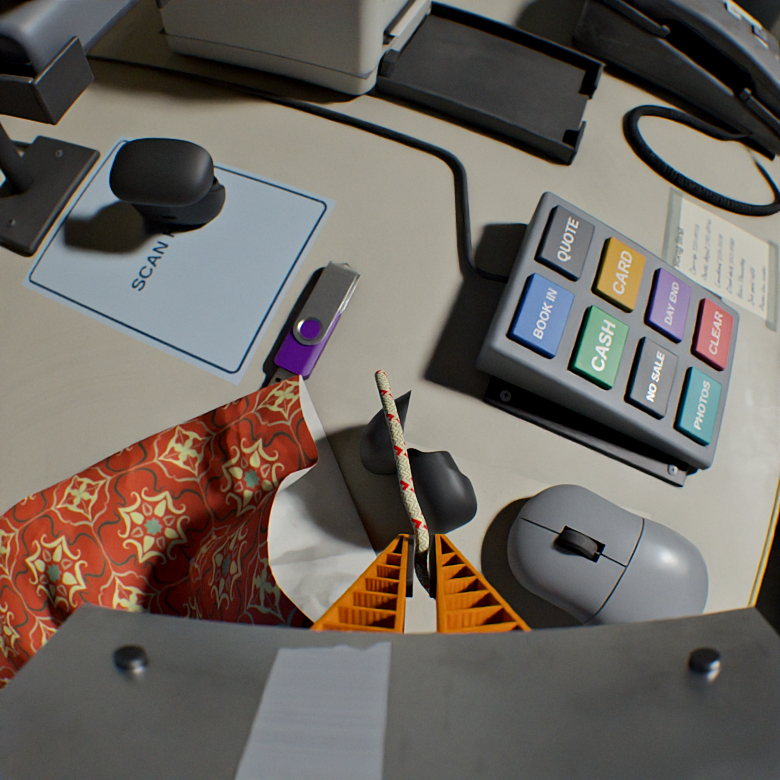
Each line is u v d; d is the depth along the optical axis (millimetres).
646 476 313
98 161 351
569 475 311
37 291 323
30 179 331
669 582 260
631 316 310
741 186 377
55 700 75
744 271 355
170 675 86
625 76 399
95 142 355
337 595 250
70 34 154
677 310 313
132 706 77
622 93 392
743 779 56
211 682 86
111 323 320
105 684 81
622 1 338
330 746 72
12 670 259
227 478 292
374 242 341
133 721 74
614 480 312
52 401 306
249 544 224
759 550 304
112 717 74
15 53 141
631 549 265
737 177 379
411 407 316
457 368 323
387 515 301
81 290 324
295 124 363
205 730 74
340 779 66
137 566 276
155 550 284
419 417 315
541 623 289
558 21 412
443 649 97
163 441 300
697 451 302
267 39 335
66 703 75
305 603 252
